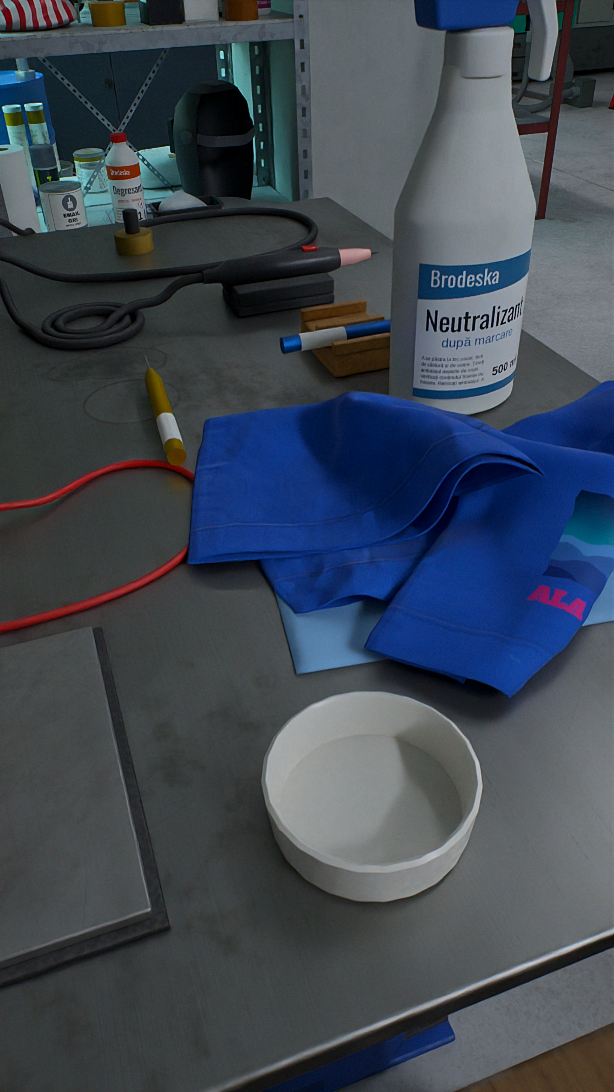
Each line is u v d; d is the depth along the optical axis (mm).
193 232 826
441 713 318
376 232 809
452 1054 997
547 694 324
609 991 1050
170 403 531
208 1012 233
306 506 424
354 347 544
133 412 522
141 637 356
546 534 361
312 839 271
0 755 297
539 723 313
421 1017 234
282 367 569
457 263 446
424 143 434
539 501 374
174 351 596
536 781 292
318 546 393
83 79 3996
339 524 407
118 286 707
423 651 330
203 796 290
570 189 4105
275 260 645
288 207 889
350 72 2119
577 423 438
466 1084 971
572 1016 1028
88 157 2616
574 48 6732
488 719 315
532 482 381
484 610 341
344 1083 961
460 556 368
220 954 246
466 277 451
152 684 334
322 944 247
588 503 363
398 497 398
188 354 591
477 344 476
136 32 1903
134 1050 225
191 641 354
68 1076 221
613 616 357
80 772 290
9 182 2025
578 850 270
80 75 3982
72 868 261
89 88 4025
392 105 2201
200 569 393
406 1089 969
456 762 284
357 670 337
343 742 303
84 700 317
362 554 383
